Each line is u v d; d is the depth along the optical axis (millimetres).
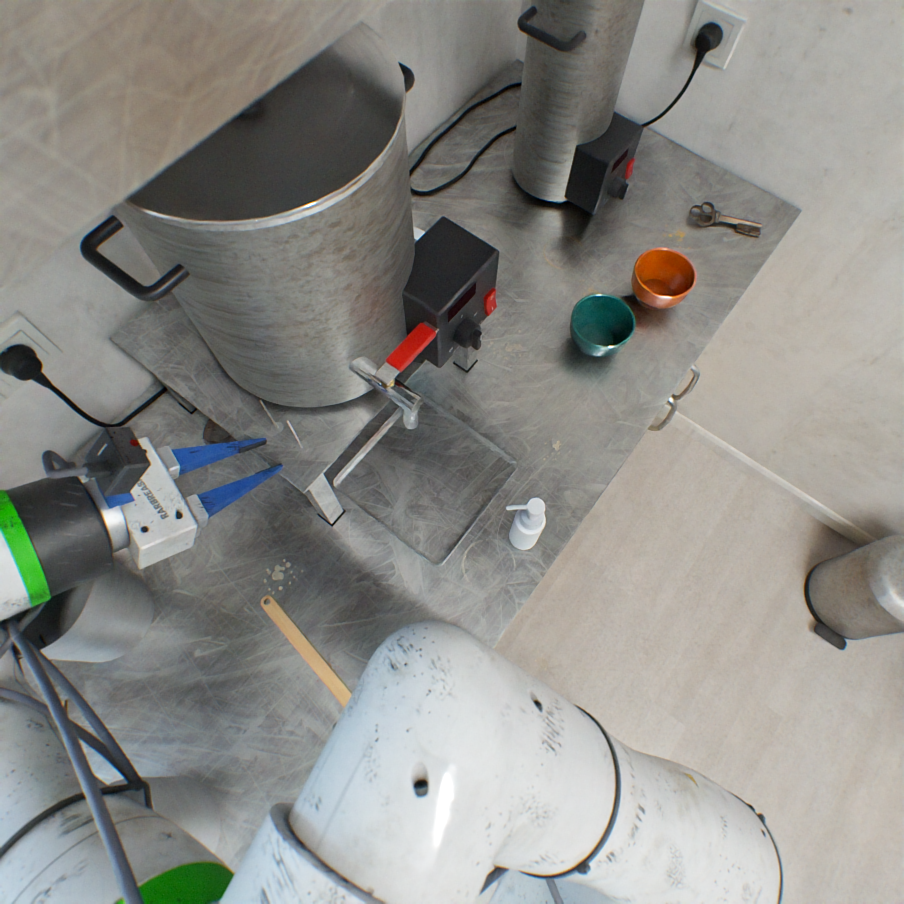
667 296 981
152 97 149
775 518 1850
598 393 979
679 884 437
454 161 1166
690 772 512
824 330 1345
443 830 284
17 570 492
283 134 471
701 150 1208
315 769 318
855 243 1155
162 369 755
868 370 1352
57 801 389
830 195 1117
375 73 509
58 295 753
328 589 843
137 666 796
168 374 753
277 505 887
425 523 883
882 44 905
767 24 977
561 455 934
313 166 465
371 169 474
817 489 1771
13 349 726
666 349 1016
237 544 863
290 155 466
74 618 812
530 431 948
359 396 750
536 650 1676
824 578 1676
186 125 161
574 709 388
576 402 971
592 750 370
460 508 893
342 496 896
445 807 287
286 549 863
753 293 1390
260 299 534
